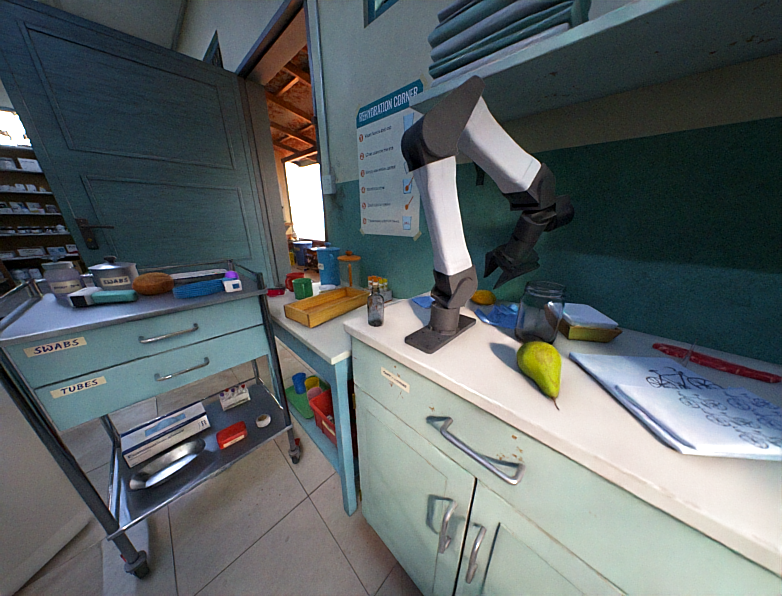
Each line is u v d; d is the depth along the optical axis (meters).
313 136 4.529
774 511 0.206
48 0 2.021
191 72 1.485
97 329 0.544
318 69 1.069
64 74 1.191
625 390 0.325
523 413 0.307
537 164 0.428
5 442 0.652
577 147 0.537
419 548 0.597
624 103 0.473
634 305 0.536
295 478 1.019
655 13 0.289
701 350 0.463
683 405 0.305
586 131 0.521
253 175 1.843
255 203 1.899
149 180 1.473
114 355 0.574
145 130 1.416
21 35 1.093
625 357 0.413
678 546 0.235
